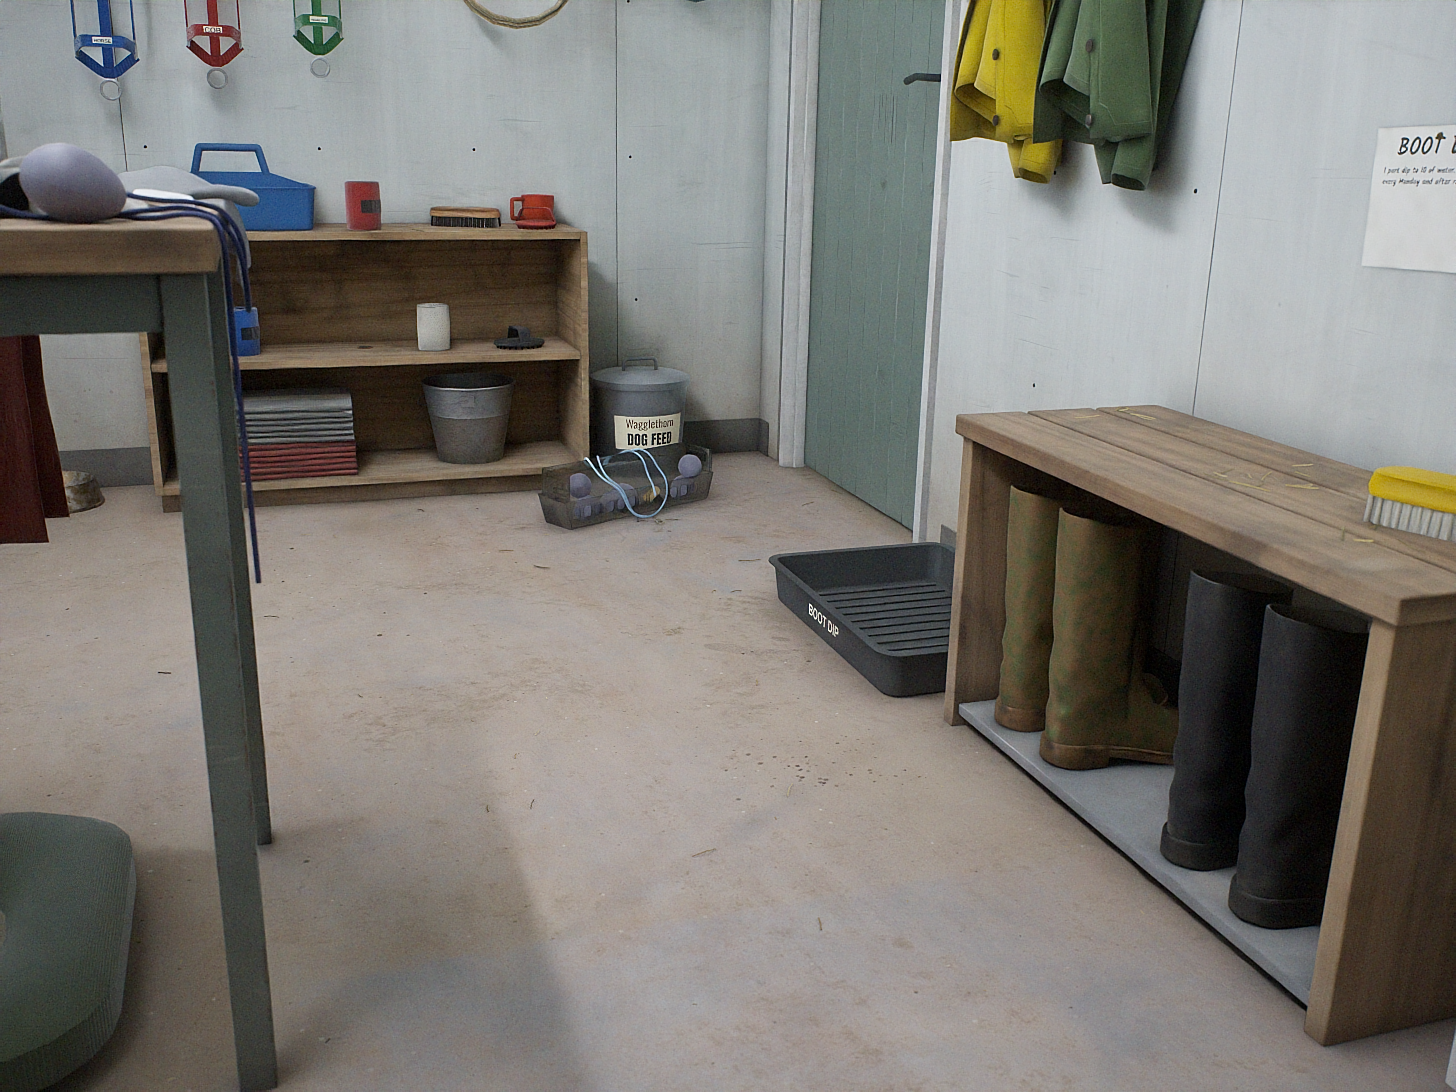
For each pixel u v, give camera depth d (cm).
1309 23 181.5
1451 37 160.3
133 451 347.5
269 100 334.9
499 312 365.0
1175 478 168.6
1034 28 222.9
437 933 158.3
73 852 155.2
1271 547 141.6
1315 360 185.0
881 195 323.8
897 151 314.0
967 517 206.6
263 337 347.9
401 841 178.5
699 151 372.1
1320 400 184.7
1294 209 186.7
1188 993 150.0
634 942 157.3
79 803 186.7
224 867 124.3
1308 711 147.2
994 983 151.0
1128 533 183.7
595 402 364.7
